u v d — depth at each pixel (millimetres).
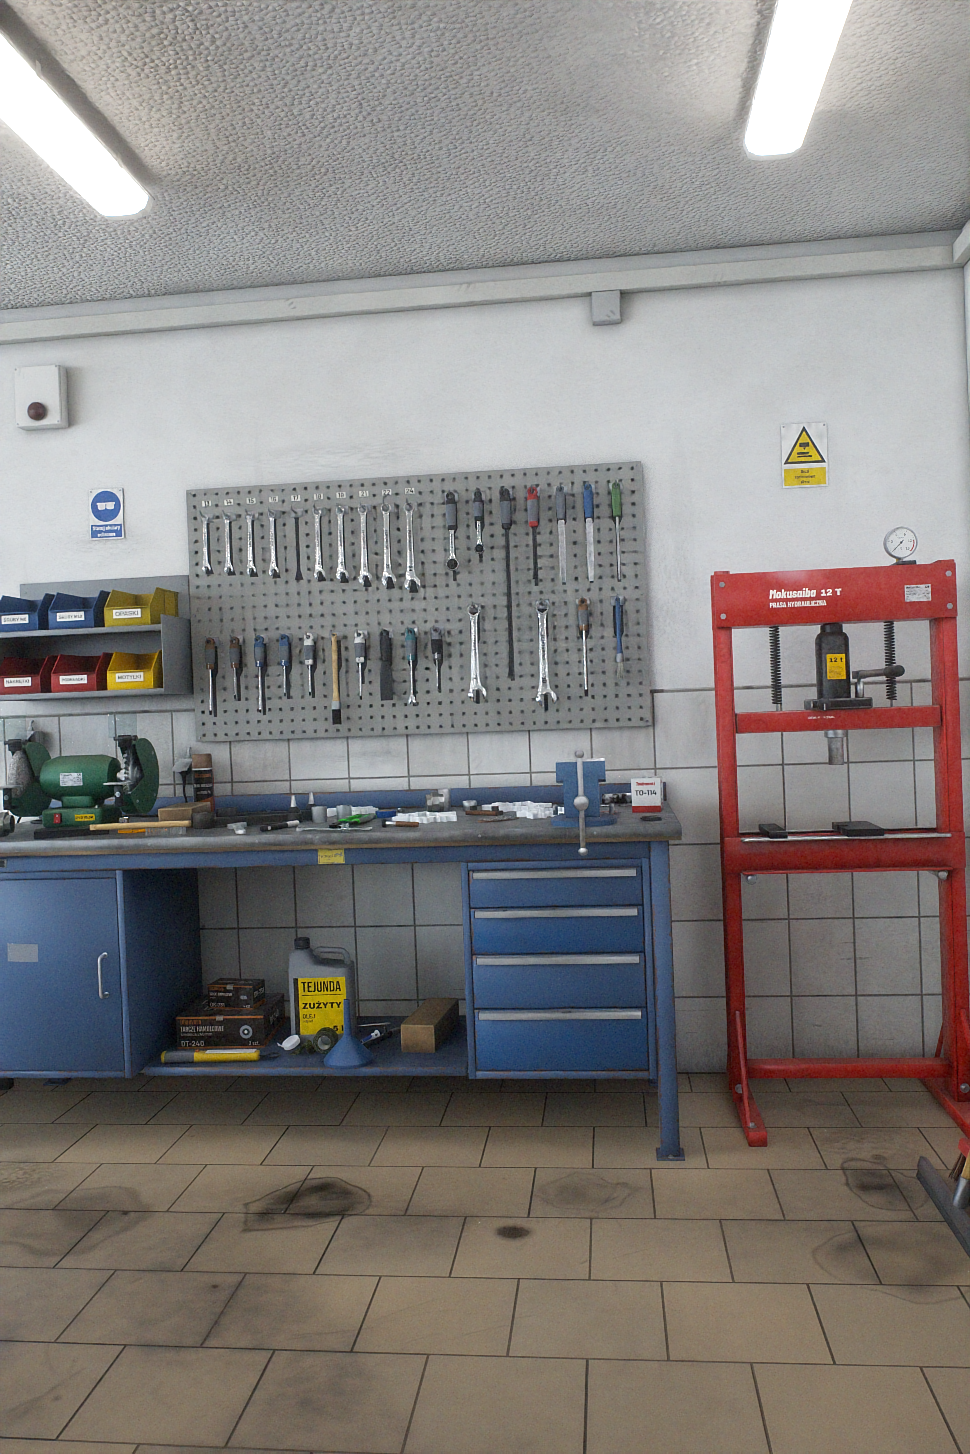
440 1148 3064
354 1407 1934
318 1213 2689
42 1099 3582
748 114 2729
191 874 3603
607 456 3598
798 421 3528
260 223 3235
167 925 3393
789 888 3551
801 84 2413
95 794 3402
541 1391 1959
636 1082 3531
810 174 3059
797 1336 2095
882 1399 1896
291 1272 2413
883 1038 3525
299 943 3328
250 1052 3167
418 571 3651
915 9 2325
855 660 3519
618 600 3550
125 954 3099
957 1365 1982
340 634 3682
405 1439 1845
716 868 3577
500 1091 3499
